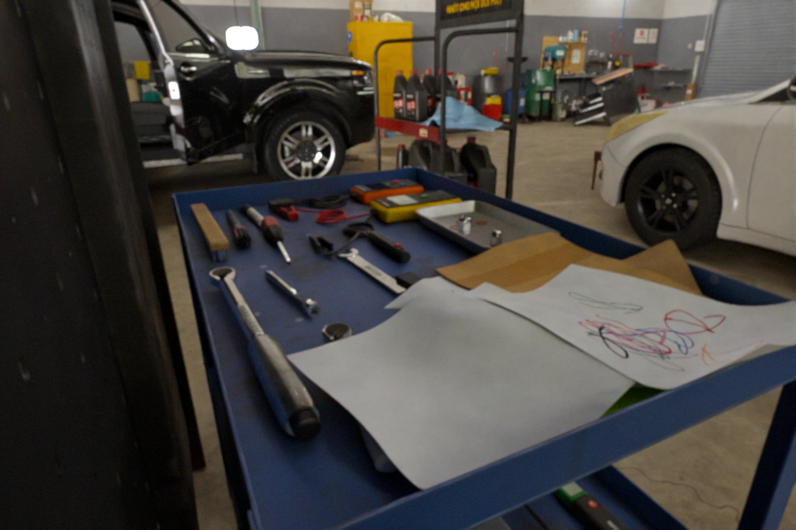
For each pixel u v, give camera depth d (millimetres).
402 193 1093
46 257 269
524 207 875
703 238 2872
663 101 11974
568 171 5450
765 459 572
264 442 396
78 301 327
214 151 3736
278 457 381
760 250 3105
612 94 8924
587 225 3639
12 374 188
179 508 519
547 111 10196
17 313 206
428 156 2376
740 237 2688
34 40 346
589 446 350
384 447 356
